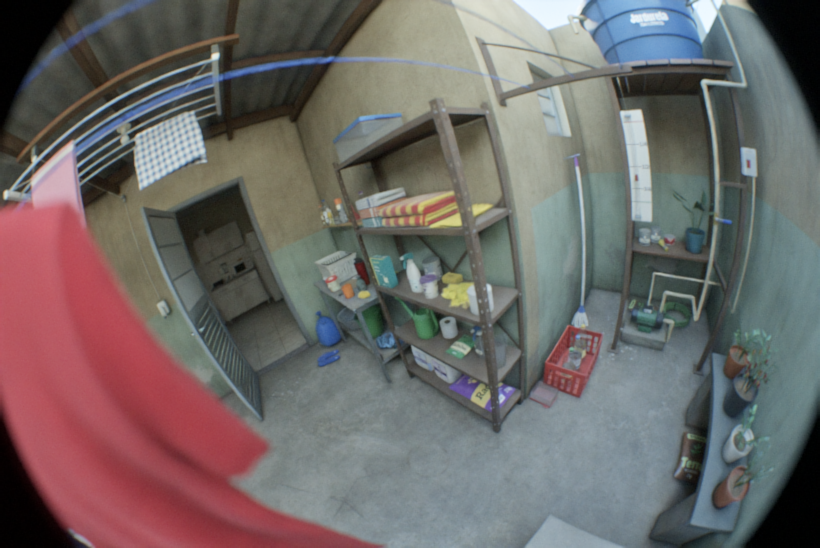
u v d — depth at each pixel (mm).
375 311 2344
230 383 1587
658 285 1585
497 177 958
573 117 1521
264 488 1105
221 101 1413
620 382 1180
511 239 1024
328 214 2177
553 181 1219
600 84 1269
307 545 181
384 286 1599
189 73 787
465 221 803
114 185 1084
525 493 846
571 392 1289
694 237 977
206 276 4214
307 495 1073
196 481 98
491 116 830
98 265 67
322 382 2168
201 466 107
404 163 1359
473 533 726
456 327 1559
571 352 1280
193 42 577
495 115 817
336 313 3018
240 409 1941
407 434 1452
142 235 1479
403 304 1776
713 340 707
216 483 113
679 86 630
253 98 1646
